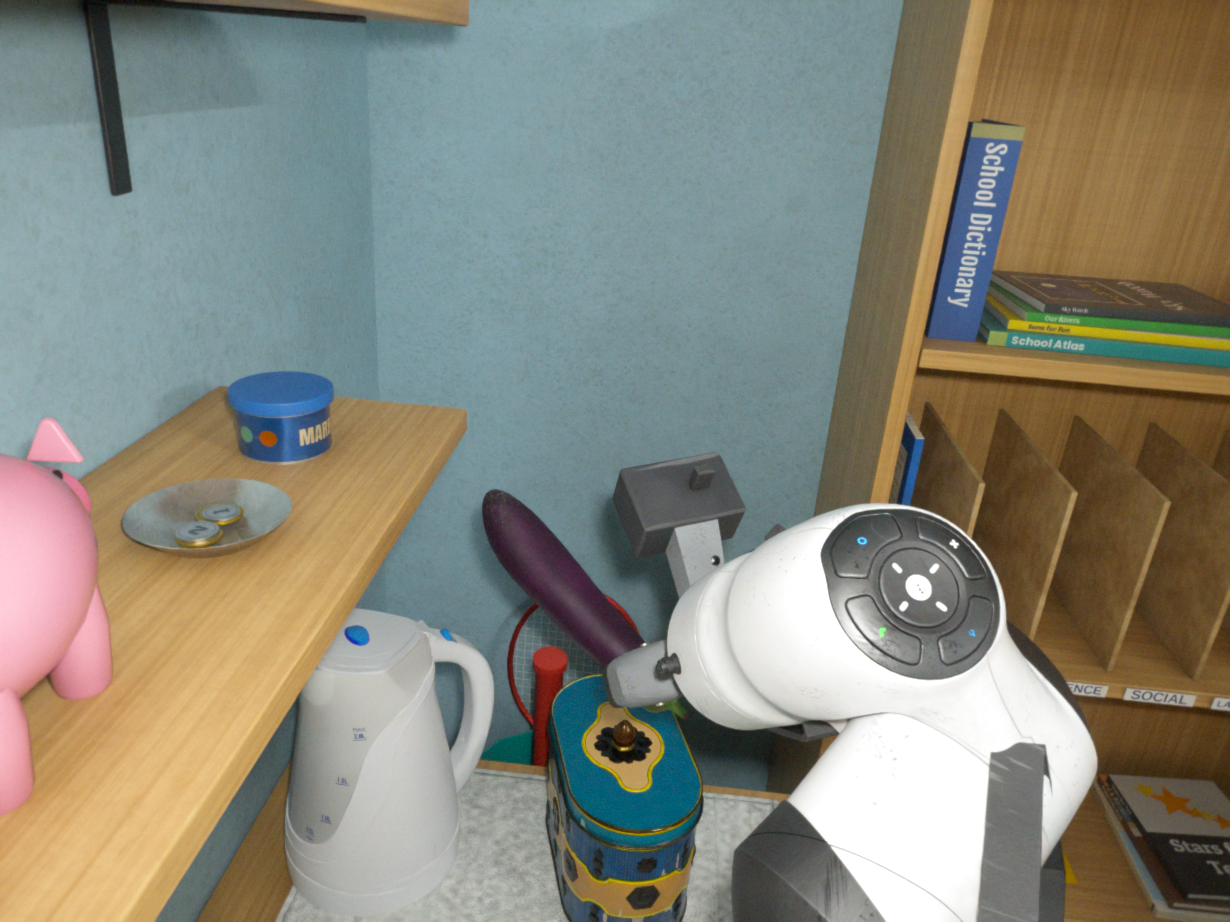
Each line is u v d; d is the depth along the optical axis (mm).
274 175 836
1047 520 951
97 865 323
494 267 1121
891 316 885
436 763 831
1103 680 964
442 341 1164
